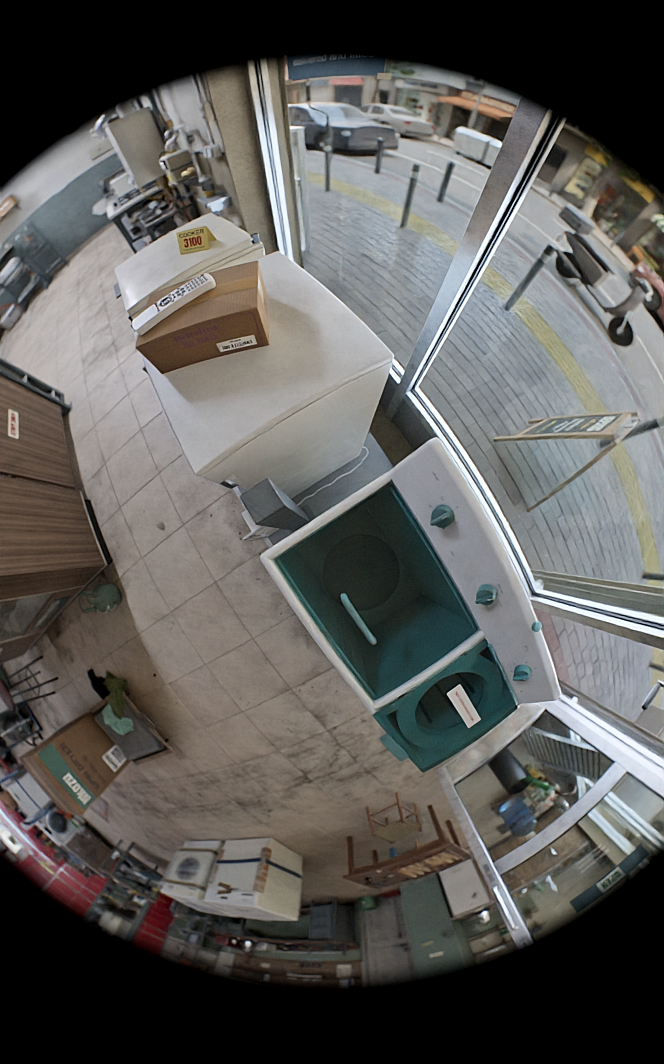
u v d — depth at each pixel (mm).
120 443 1510
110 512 1484
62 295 1670
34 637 1266
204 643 1438
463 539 498
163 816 1317
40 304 1690
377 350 543
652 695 249
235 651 1435
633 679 1366
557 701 1167
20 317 1692
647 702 250
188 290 393
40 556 865
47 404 1242
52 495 1103
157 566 1464
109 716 1231
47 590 996
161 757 1377
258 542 1469
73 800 567
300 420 608
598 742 643
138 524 1478
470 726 507
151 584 1458
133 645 1434
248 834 1320
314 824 1337
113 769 1088
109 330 1580
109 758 1140
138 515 1481
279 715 1410
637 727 508
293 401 536
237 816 1339
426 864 817
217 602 1452
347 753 1390
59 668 1413
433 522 497
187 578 1460
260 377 540
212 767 1378
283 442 668
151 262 562
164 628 1442
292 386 538
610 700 1363
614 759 468
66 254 1615
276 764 1385
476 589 516
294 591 568
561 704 1119
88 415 1529
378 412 1506
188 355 507
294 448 753
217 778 1371
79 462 1507
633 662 1382
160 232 1444
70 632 1434
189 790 1356
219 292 420
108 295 1619
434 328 704
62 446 1341
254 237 567
